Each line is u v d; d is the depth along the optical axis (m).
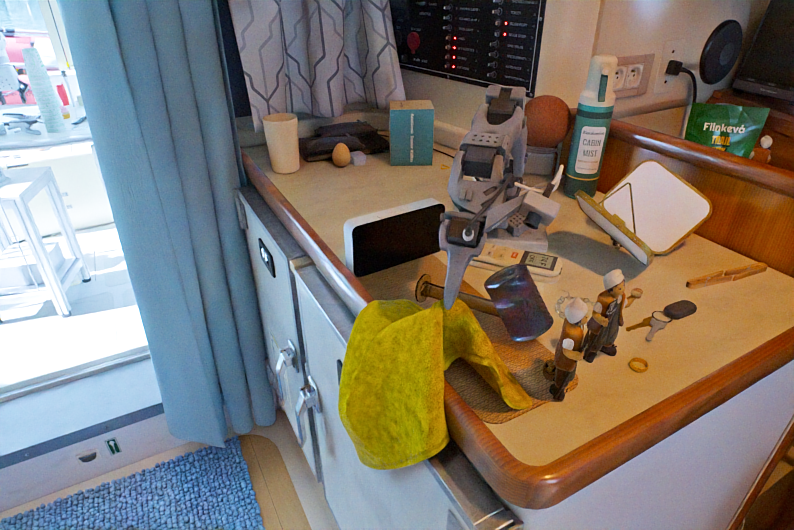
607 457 0.446
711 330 0.625
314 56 1.173
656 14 1.015
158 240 1.117
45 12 2.780
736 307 0.667
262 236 1.004
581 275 0.739
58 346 2.005
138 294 1.214
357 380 0.558
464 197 0.530
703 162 0.801
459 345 0.543
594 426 0.498
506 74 1.063
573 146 0.941
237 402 1.421
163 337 1.265
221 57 1.043
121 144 1.016
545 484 0.420
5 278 2.087
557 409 0.518
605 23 0.961
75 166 2.742
